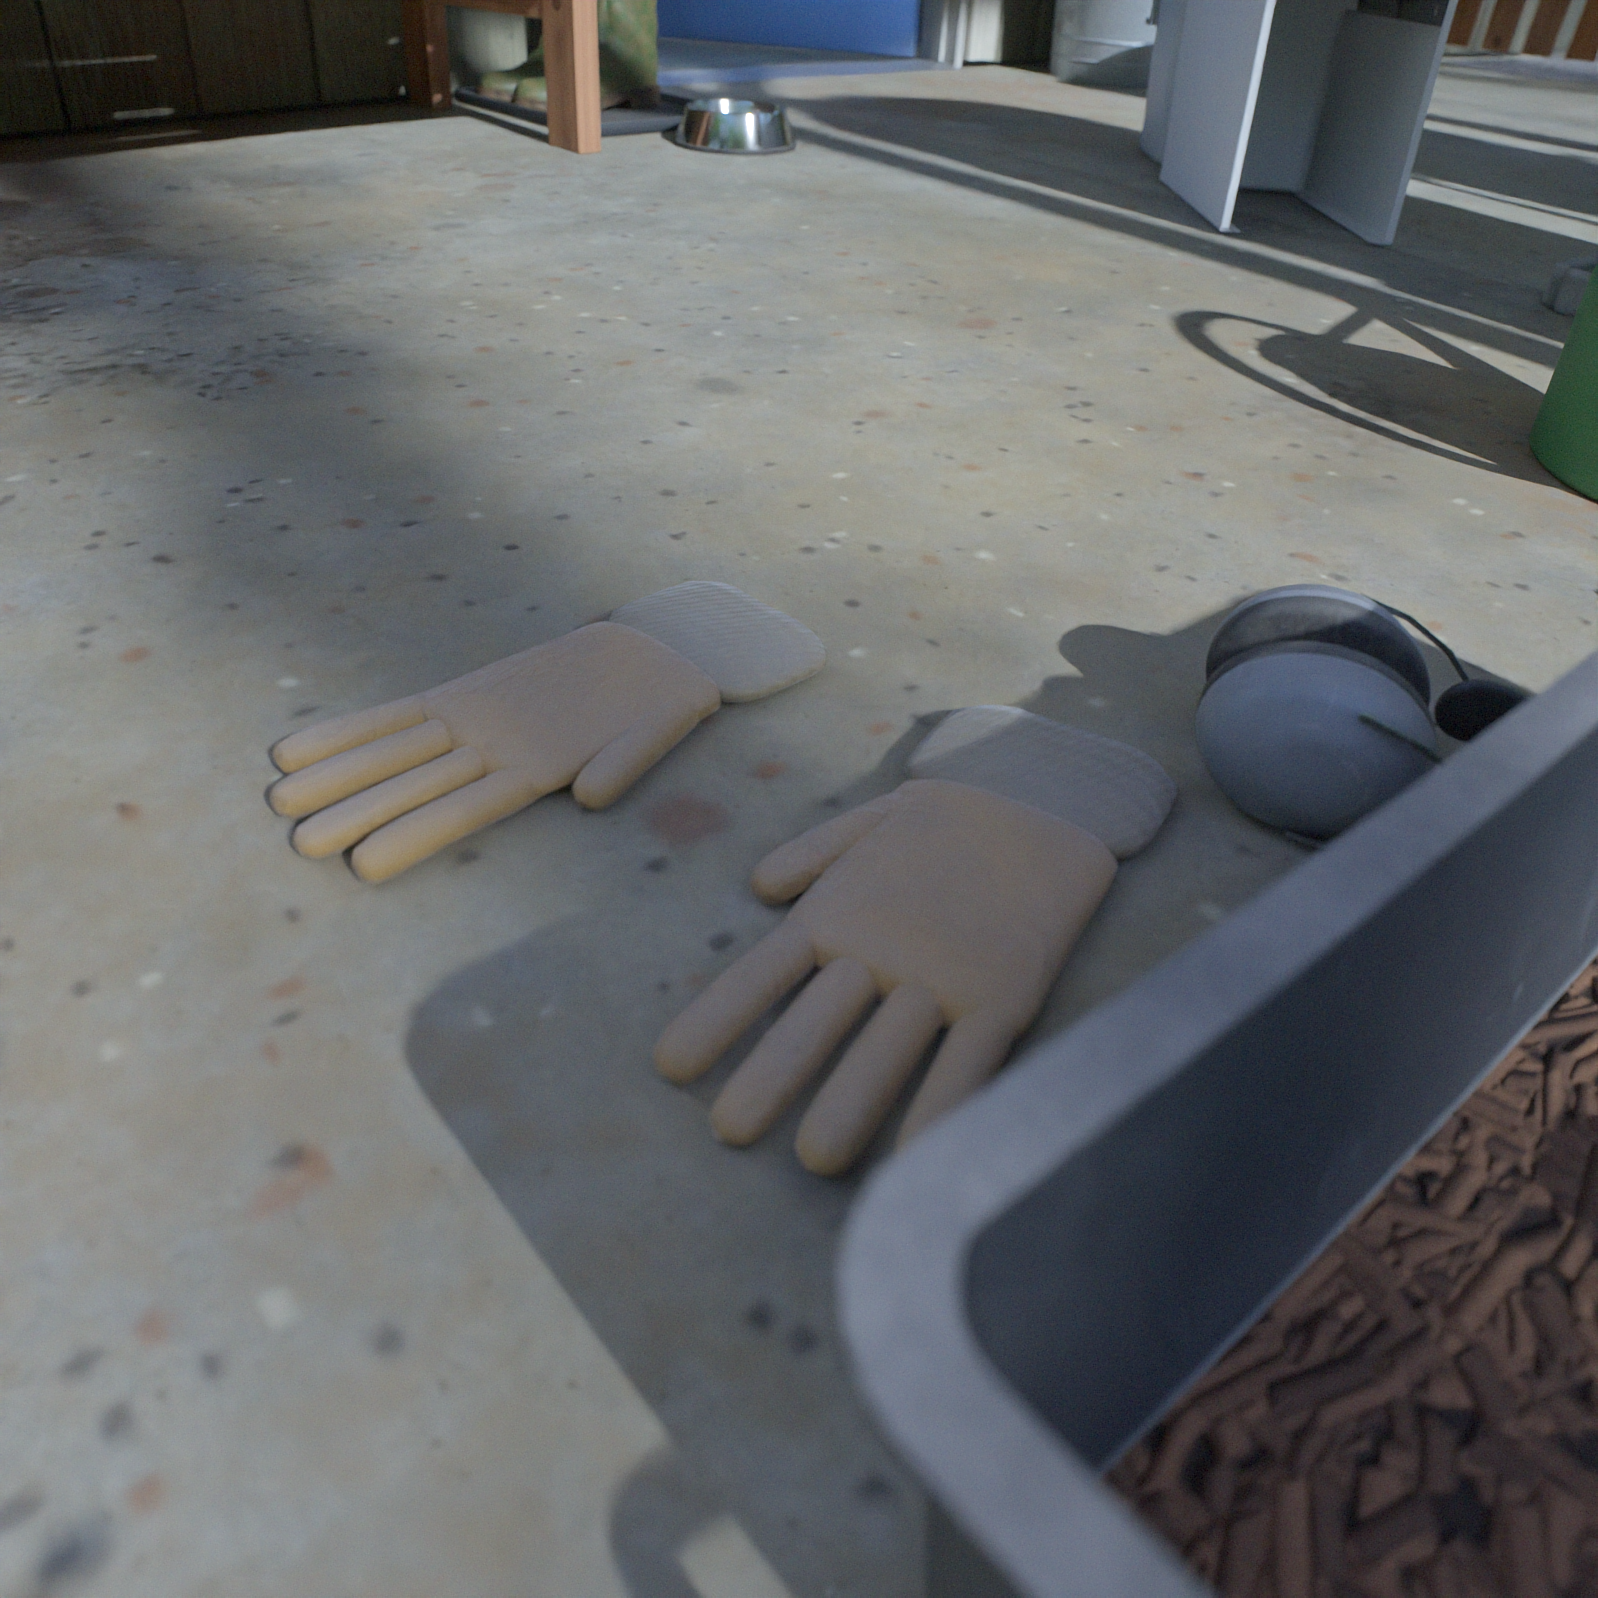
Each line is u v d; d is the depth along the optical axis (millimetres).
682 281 1243
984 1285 211
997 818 510
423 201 1496
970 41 2843
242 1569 292
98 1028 428
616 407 945
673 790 552
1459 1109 413
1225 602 722
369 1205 376
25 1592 286
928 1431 171
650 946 471
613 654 605
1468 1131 405
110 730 573
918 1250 194
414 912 482
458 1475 313
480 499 797
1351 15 1648
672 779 559
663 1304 355
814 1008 426
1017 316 1190
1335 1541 298
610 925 480
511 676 587
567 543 751
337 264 1247
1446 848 284
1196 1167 259
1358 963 273
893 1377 178
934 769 545
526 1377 336
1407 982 308
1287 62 1662
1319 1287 358
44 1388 325
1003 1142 212
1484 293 1372
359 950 464
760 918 486
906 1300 187
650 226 1431
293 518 763
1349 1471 312
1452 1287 357
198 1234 366
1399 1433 320
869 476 856
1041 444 917
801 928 458
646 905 490
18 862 496
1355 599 555
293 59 1991
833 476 852
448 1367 337
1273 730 505
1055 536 787
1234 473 886
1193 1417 325
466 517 775
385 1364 336
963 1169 207
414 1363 337
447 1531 302
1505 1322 347
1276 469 896
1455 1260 364
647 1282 360
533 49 2237
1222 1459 316
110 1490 305
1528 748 319
